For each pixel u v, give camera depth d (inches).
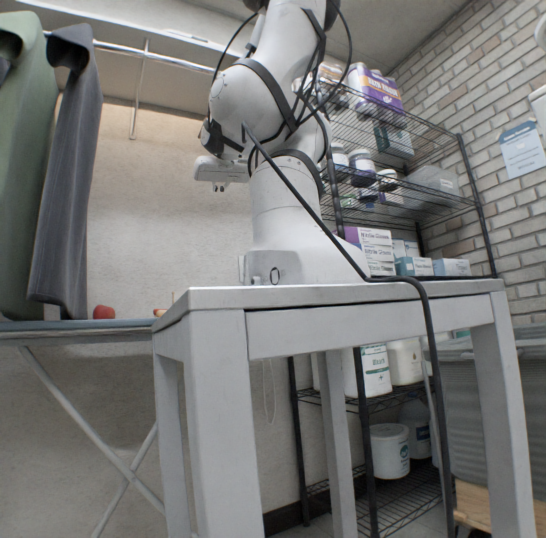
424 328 11.68
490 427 13.64
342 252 13.21
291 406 51.73
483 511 33.17
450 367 38.01
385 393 40.95
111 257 43.63
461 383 36.89
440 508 45.30
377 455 48.63
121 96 48.98
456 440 36.65
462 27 66.52
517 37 55.47
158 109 52.39
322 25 20.61
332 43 76.30
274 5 19.69
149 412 41.27
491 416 13.66
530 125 54.92
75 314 31.76
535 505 28.37
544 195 53.42
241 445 7.83
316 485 49.31
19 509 30.79
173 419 20.57
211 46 42.40
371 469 35.28
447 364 38.33
